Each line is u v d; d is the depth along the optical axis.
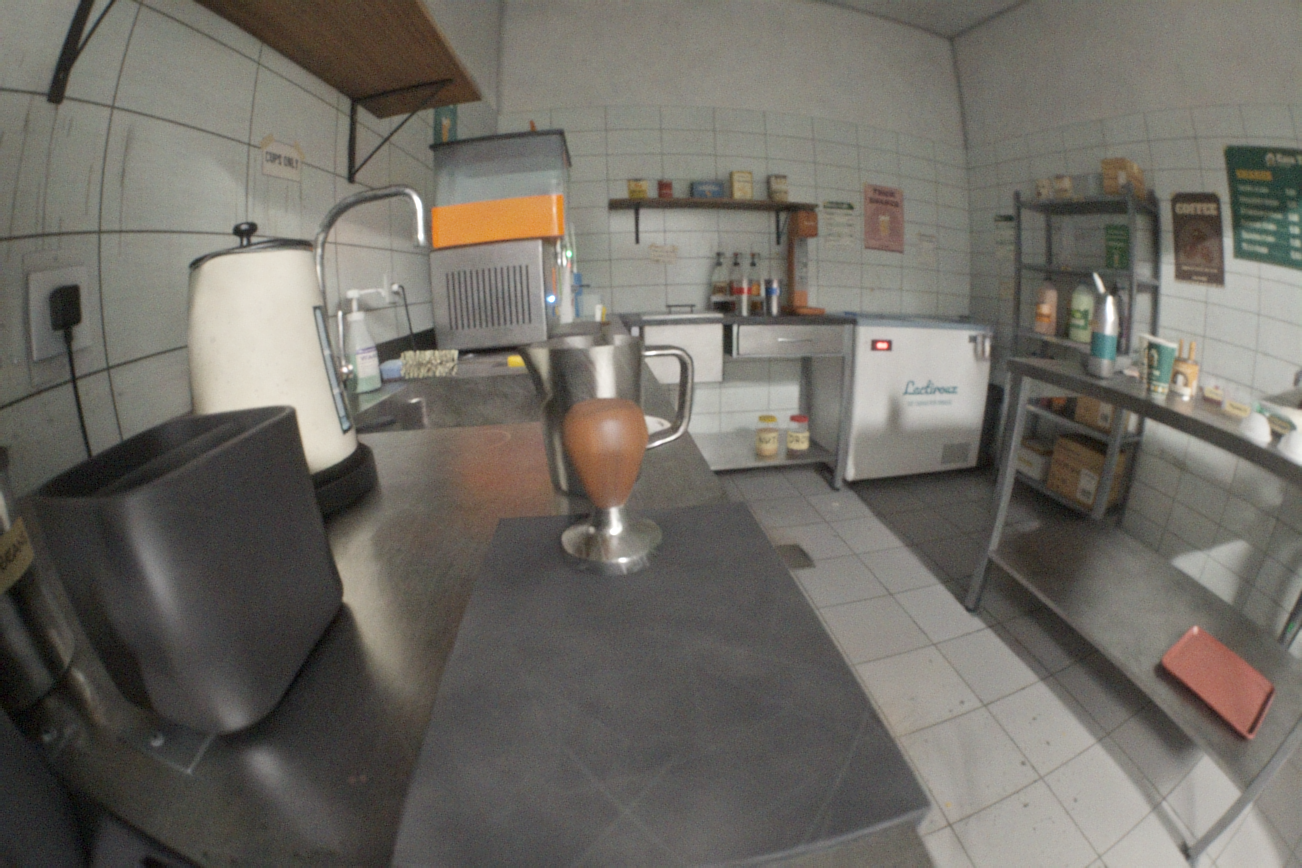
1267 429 0.419
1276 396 0.750
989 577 1.598
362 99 0.771
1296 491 0.640
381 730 0.150
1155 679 0.644
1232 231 0.832
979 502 2.219
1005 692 1.050
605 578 0.249
